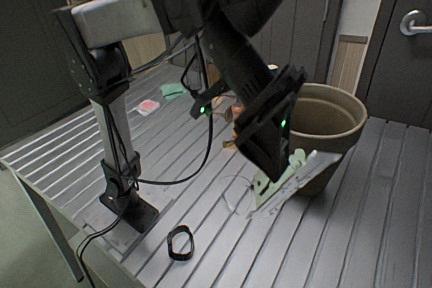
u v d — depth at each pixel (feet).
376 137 3.007
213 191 2.590
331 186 2.525
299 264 1.994
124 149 1.761
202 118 3.610
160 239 2.244
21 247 5.432
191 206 2.493
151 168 2.924
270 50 4.151
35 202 3.754
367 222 2.223
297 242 2.123
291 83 1.105
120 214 2.210
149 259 2.149
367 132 3.084
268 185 1.284
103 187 2.771
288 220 2.278
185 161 2.963
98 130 3.590
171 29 1.176
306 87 2.555
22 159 3.246
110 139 1.791
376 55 3.323
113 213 2.455
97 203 2.614
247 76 1.118
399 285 1.871
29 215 6.011
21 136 7.355
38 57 7.300
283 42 3.969
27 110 7.337
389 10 3.081
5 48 6.704
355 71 3.690
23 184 3.574
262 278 1.937
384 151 2.831
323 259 2.013
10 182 6.870
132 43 6.656
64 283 4.785
